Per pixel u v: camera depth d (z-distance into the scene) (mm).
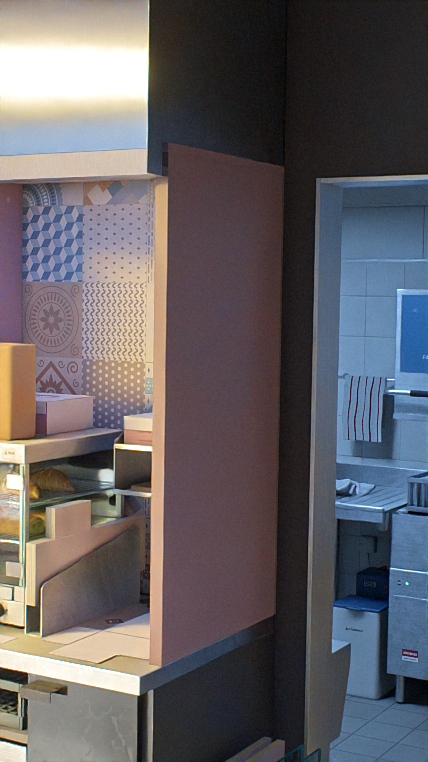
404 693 5650
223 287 2762
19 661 2699
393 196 6155
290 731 3059
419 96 2812
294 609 3036
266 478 2986
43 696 2669
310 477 2992
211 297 2719
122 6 2483
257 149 2867
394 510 6288
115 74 2503
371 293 6289
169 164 2546
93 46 2524
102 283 3256
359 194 6244
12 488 2838
